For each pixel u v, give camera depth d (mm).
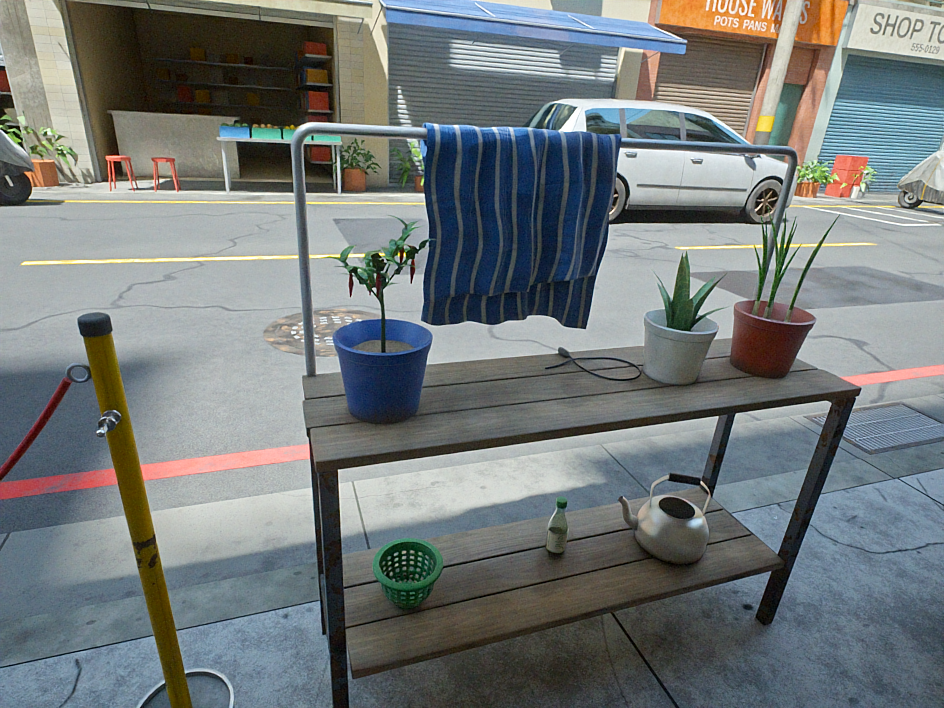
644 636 1420
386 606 1194
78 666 1264
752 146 1231
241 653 1315
